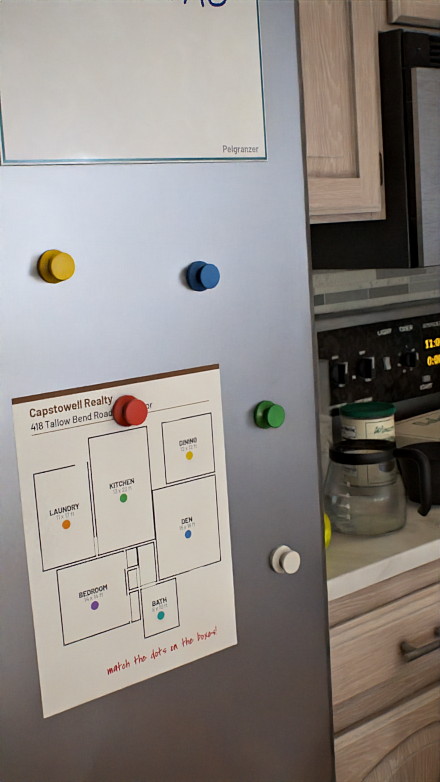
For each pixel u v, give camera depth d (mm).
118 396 877
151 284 890
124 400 874
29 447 827
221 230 934
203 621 960
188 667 954
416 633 1472
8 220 798
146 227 881
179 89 884
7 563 824
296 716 1052
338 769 1391
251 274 961
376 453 1492
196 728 966
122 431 883
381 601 1449
